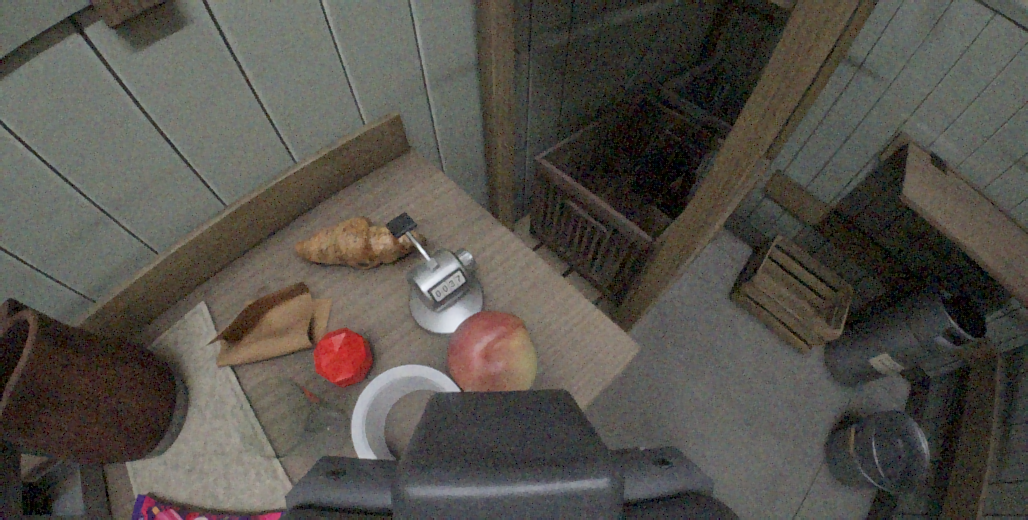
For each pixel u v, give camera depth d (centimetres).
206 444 28.0
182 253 34.3
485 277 39.0
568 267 83.9
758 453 100.5
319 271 39.7
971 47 49.4
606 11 60.6
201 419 29.4
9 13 12.1
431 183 47.1
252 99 31.9
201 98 27.9
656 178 81.9
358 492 6.4
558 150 69.8
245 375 32.6
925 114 66.9
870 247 99.4
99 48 18.6
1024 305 43.8
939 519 58.1
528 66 58.3
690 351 121.9
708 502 5.6
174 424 27.3
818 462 96.4
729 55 106.0
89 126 21.3
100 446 19.6
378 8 34.7
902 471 77.9
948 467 67.6
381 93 43.0
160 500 24.5
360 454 24.8
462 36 45.0
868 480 78.0
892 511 76.0
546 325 35.9
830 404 107.0
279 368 33.2
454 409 6.2
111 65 20.1
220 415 29.8
